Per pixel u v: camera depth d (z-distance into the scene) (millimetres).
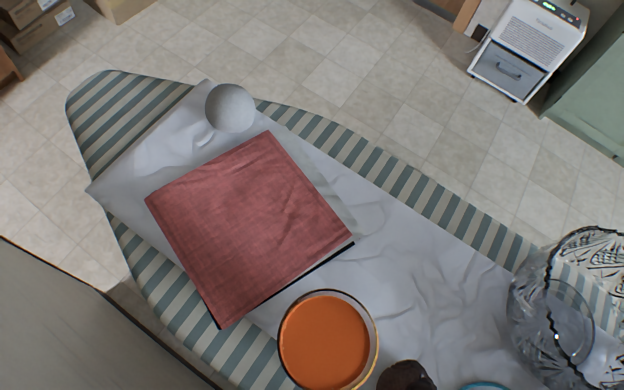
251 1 1995
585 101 1615
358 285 487
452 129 1751
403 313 477
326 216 520
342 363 324
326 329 335
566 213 1617
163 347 1122
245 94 527
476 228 547
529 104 1889
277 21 1945
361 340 334
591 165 1761
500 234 547
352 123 1702
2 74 1486
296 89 1754
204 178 526
